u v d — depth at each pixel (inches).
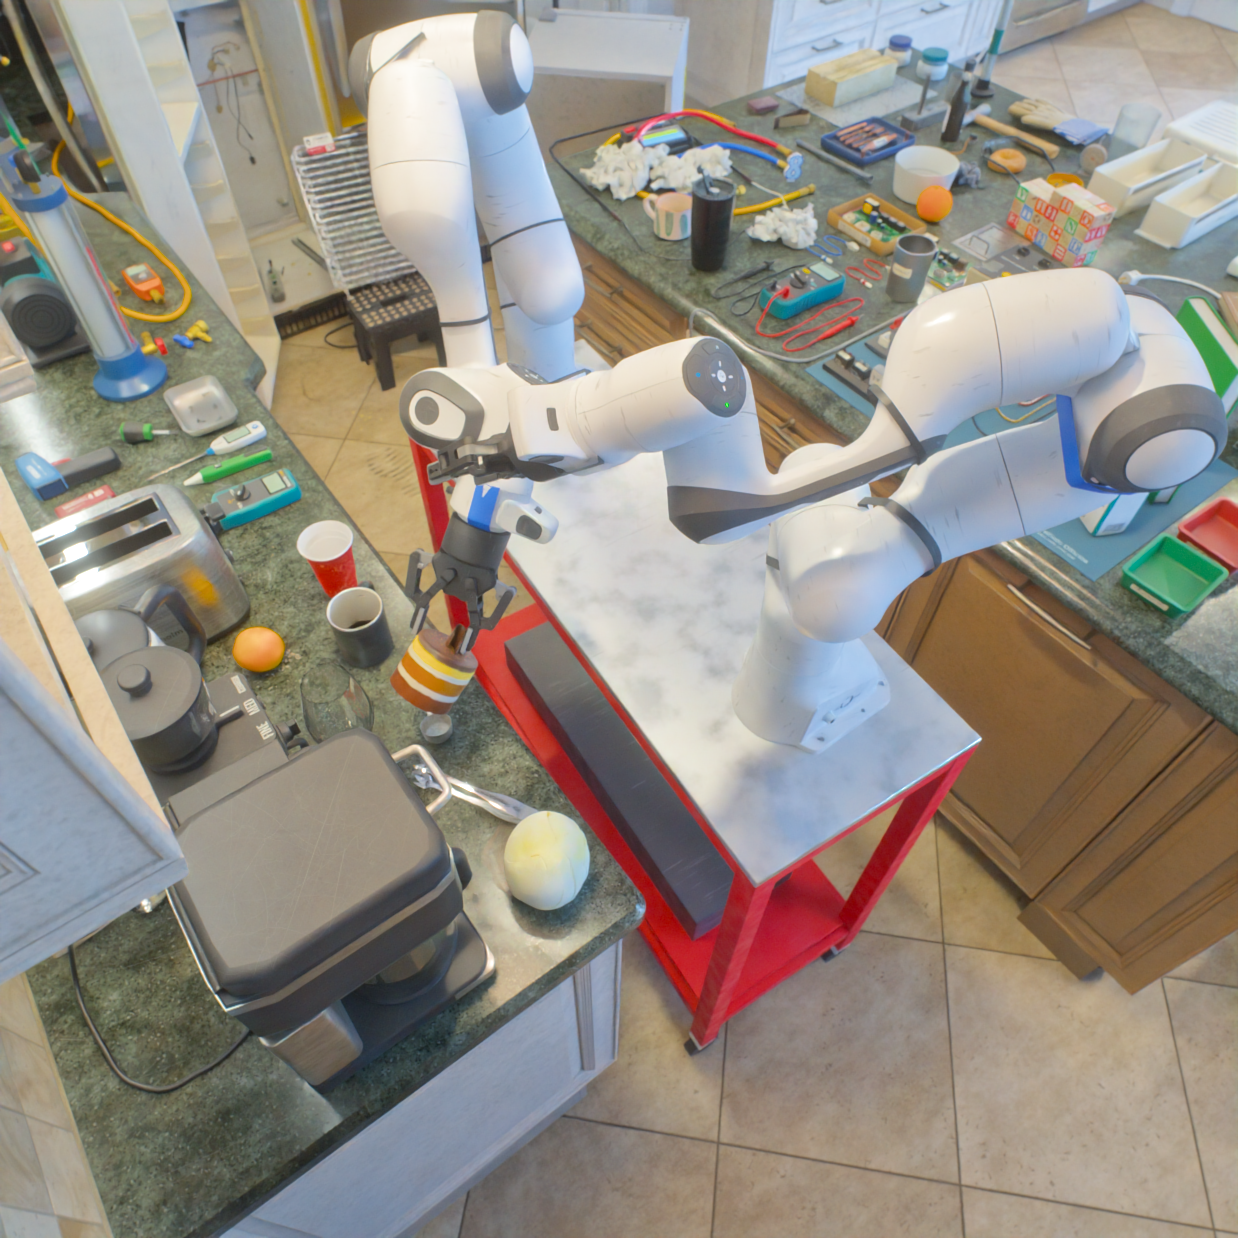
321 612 55.54
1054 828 70.75
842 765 48.30
